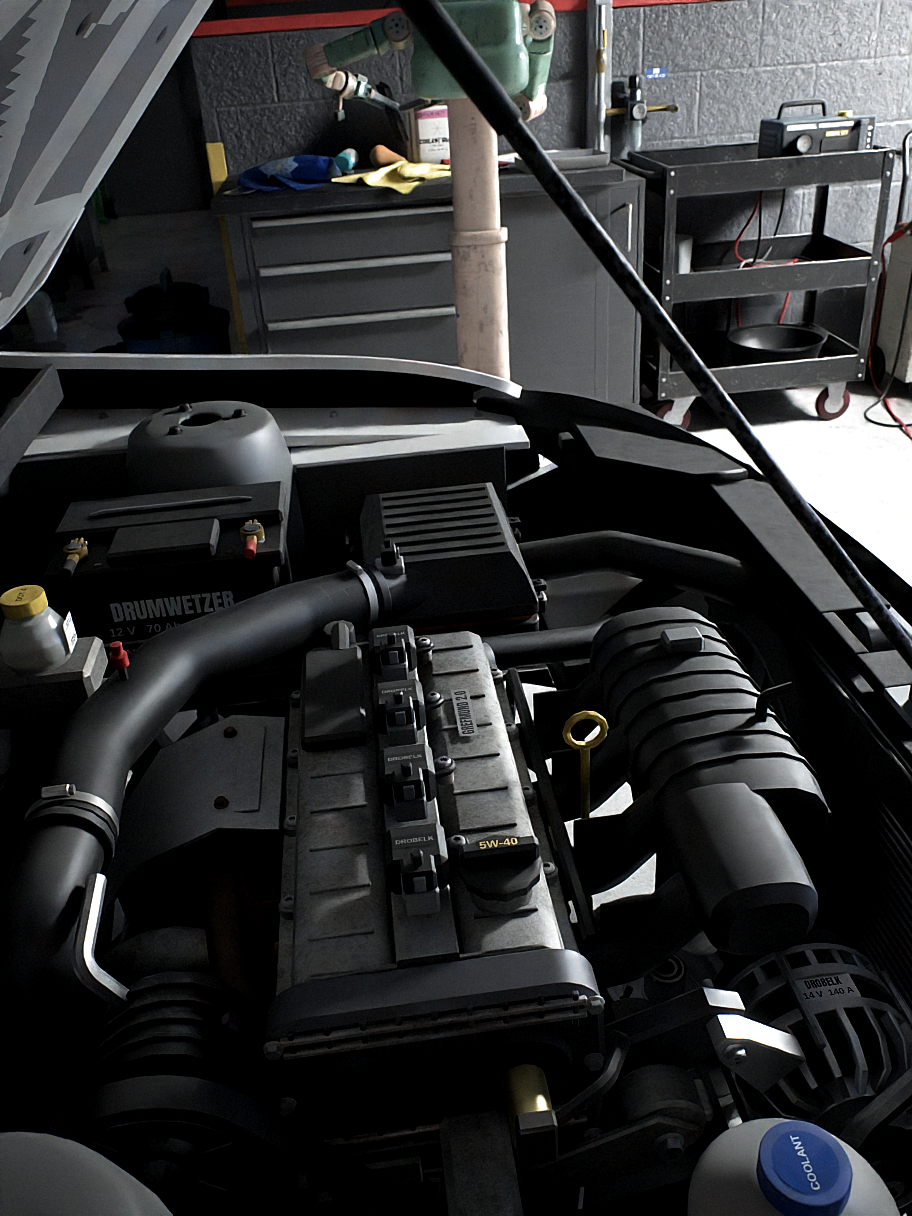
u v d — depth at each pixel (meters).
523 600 1.153
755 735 0.825
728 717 0.845
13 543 1.406
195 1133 0.613
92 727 0.846
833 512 2.931
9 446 1.248
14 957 0.686
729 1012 0.722
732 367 3.385
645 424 1.513
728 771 0.788
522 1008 0.624
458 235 2.645
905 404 3.661
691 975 1.478
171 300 3.551
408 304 3.113
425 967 0.644
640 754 0.856
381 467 1.490
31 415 1.343
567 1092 0.674
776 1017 0.772
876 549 2.719
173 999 0.668
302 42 3.246
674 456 1.409
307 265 3.009
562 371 3.274
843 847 1.013
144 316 3.577
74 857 0.729
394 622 1.142
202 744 0.960
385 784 0.757
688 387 3.400
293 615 1.040
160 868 0.908
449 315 3.144
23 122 0.854
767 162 3.078
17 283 1.332
